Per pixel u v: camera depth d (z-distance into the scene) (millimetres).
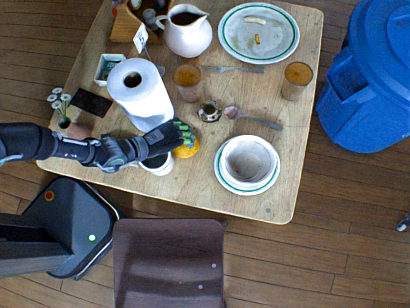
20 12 2106
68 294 1562
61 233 1409
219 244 1150
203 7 1090
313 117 1736
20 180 1750
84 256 1375
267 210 890
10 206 1712
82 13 2046
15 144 528
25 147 543
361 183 1620
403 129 1212
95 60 1060
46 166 968
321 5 1939
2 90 1928
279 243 1570
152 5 1099
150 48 1057
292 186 903
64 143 627
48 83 1911
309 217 1593
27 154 552
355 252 1526
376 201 1587
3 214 1183
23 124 556
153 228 1181
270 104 974
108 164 724
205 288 1109
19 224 1225
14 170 1770
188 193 918
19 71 1957
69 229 1412
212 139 956
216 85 1003
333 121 1538
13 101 1897
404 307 1420
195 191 918
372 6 1068
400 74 986
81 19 2031
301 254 1546
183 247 1155
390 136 1320
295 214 1603
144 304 1105
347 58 1108
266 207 892
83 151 667
